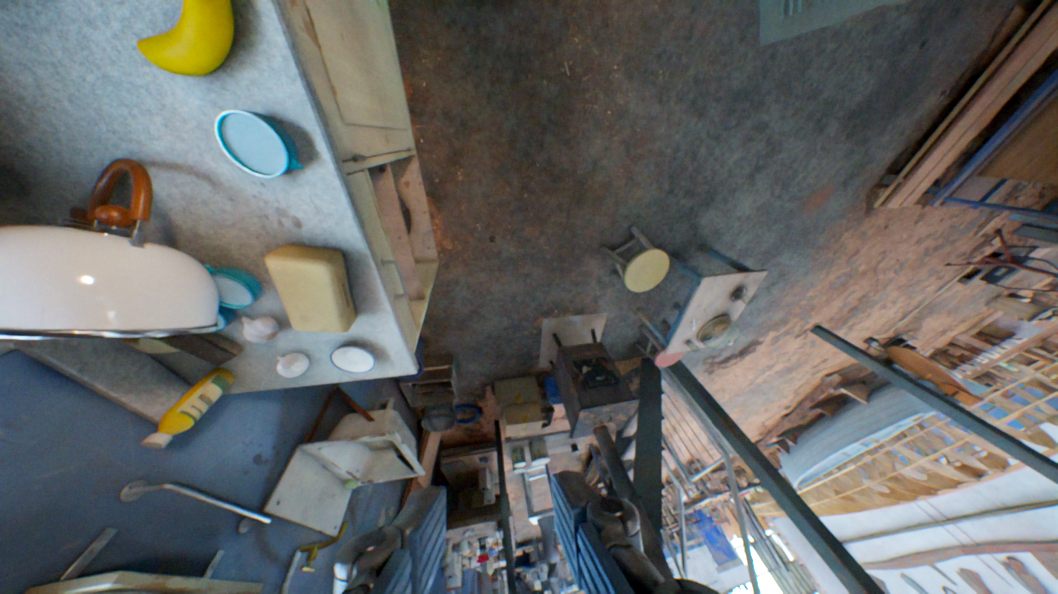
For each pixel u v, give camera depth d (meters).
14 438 0.328
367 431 0.943
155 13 0.238
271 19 0.259
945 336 4.099
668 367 2.233
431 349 1.759
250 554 0.649
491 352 1.902
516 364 2.053
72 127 0.272
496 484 3.231
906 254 2.244
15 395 0.333
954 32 1.115
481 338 1.789
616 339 2.116
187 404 0.460
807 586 7.815
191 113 0.289
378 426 0.964
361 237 0.429
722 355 2.704
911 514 6.424
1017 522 4.923
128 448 0.445
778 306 2.329
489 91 0.952
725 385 3.256
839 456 4.988
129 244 0.272
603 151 1.175
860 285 2.415
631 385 2.674
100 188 0.299
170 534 0.490
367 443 1.180
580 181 1.243
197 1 0.222
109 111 0.272
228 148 0.301
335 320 0.450
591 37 0.907
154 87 0.269
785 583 7.878
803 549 8.398
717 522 7.142
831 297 2.438
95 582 0.334
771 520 9.099
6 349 0.327
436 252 1.210
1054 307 3.159
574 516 0.069
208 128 0.301
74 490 0.376
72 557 0.365
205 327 0.336
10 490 0.320
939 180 1.597
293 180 0.356
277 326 0.478
